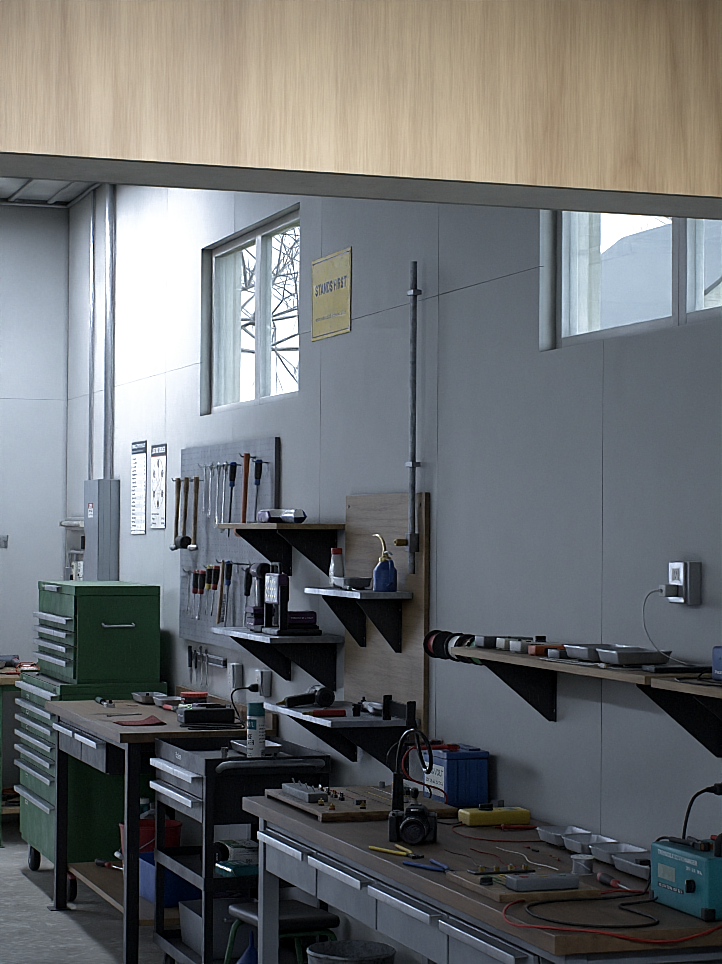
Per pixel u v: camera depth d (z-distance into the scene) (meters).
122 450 11.145
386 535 7.179
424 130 2.142
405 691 6.982
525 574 6.108
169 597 10.131
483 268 6.442
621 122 2.211
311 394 8.057
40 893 10.016
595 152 2.201
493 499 6.343
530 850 5.405
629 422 5.485
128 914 8.234
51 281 12.560
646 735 5.369
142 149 2.049
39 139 2.018
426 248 6.908
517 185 2.182
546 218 6.052
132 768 8.249
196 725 8.483
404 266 7.103
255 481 8.501
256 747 7.619
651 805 5.337
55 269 12.568
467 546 6.534
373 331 7.392
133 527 10.856
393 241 7.210
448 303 6.715
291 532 7.695
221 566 9.000
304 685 8.090
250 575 8.609
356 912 5.566
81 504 12.140
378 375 7.336
